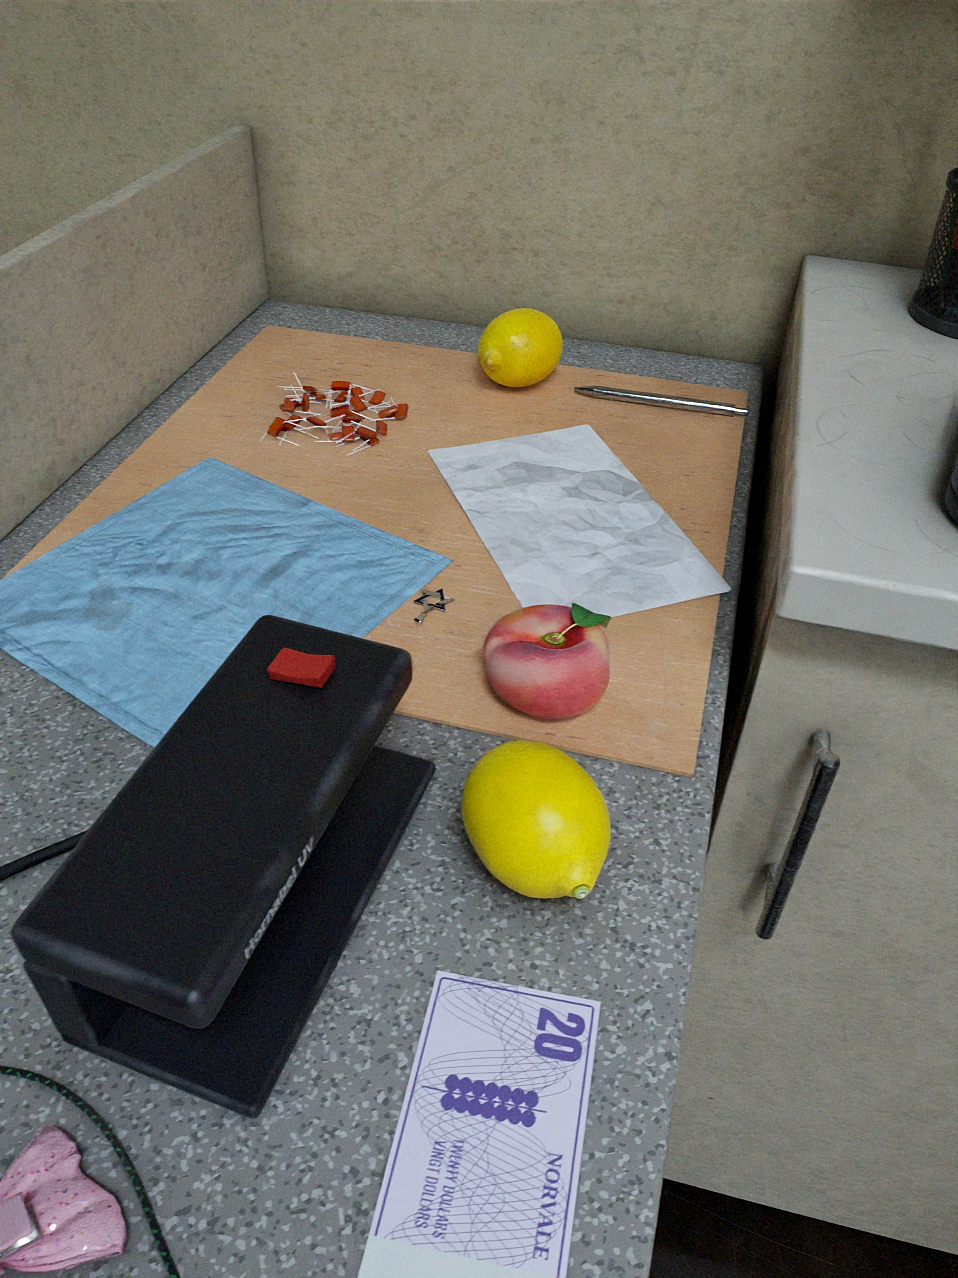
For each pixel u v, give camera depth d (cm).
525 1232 34.2
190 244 80.4
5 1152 35.9
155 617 58.8
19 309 62.3
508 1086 38.3
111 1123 36.9
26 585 61.0
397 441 75.1
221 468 71.7
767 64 72.8
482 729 52.6
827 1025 75.3
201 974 32.9
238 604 59.9
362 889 44.2
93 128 90.5
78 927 34.1
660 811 48.9
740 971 73.8
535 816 41.4
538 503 68.8
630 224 83.2
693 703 54.3
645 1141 36.8
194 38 82.9
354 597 60.6
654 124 77.7
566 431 76.4
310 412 78.2
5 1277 32.7
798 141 75.6
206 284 84.1
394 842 46.4
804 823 55.8
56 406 67.9
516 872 41.8
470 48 77.8
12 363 62.7
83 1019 36.9
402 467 72.3
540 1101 37.8
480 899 44.9
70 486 70.4
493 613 59.8
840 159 75.5
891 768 57.2
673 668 56.4
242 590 61.0
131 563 62.9
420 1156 36.2
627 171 80.5
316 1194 35.2
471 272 89.7
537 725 52.8
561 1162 36.1
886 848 61.4
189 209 79.1
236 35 81.9
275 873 36.2
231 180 84.6
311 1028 40.0
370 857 45.6
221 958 33.5
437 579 62.3
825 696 55.2
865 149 74.6
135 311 74.8
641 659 56.9
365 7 77.8
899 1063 76.0
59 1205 33.5
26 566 62.5
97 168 93.0
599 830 42.2
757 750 59.2
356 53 80.3
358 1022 40.3
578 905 44.7
